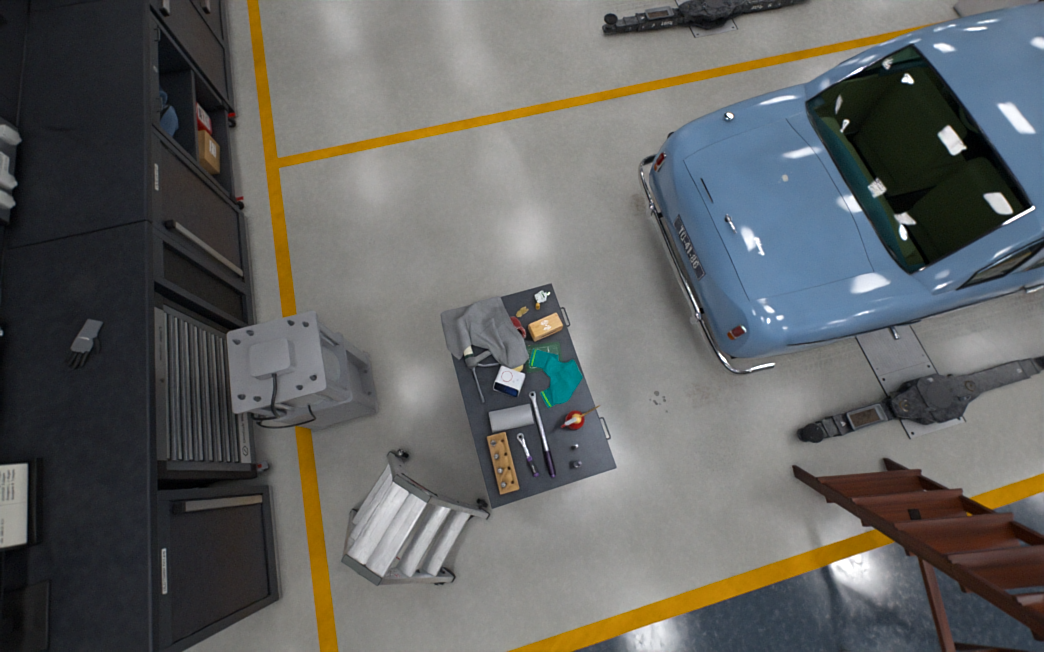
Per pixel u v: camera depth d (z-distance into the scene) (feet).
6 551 5.680
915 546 6.673
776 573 8.709
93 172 7.541
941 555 6.317
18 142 7.445
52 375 6.429
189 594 6.278
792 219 7.707
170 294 7.614
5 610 5.458
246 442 8.595
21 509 5.745
